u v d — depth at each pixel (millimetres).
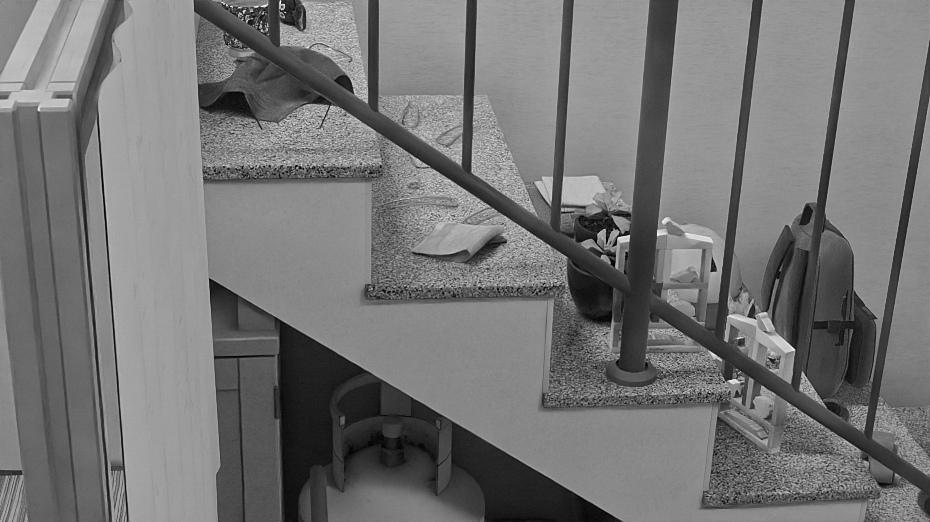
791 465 2300
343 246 1986
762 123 2928
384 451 2365
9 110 675
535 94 2847
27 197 703
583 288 2290
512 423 2135
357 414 2749
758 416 2335
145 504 831
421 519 2315
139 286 871
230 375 2039
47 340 735
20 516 1794
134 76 836
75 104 704
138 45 928
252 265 1982
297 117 2089
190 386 1382
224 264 1977
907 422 3147
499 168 2435
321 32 2493
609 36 2815
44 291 724
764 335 2287
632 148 2918
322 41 2444
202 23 2522
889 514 2505
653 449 2183
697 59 2856
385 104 2721
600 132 2896
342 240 1982
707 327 2712
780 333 2874
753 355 2319
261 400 2061
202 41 2422
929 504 2493
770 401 2321
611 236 2348
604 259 2277
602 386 2142
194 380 1393
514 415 2130
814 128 2946
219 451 1900
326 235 1977
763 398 2328
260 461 2103
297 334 2665
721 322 2151
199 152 1582
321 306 2020
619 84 2858
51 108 678
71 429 748
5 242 701
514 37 2794
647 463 2192
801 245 2785
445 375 2089
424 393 2097
